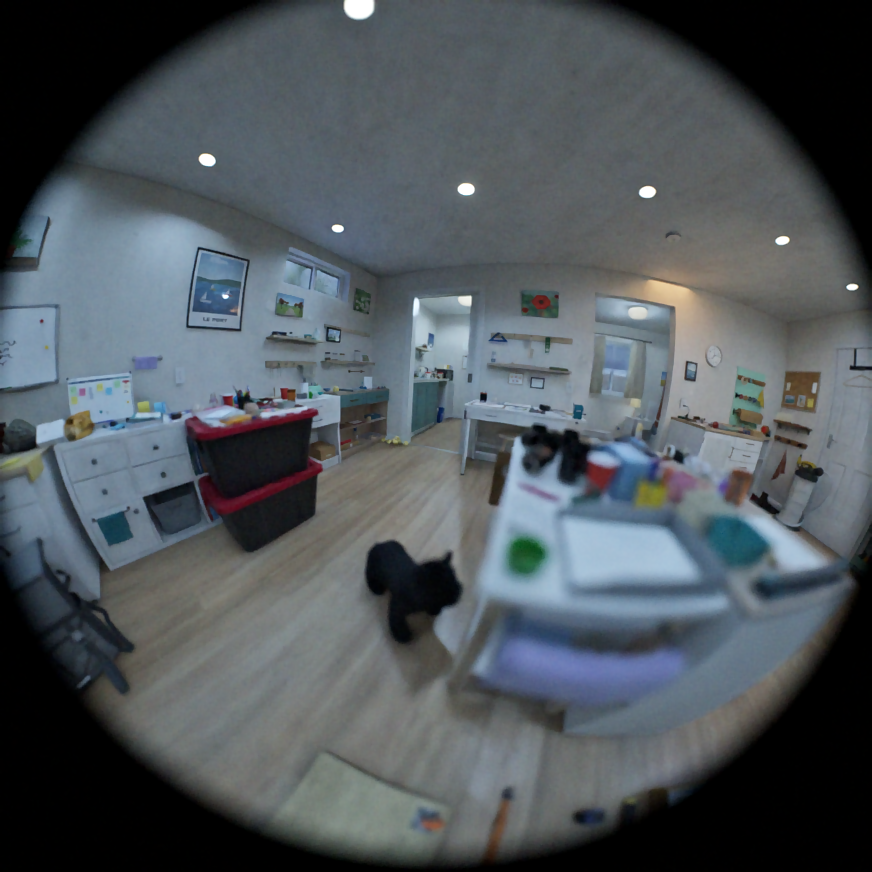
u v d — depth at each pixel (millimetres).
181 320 875
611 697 115
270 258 1354
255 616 543
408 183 1009
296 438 1124
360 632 616
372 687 403
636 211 792
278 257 1417
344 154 701
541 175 799
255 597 630
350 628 625
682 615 130
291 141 514
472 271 2255
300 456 1183
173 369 898
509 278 2116
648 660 117
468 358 2518
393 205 1246
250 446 863
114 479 420
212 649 325
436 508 1587
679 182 405
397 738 241
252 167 595
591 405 3820
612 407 3645
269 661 389
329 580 848
